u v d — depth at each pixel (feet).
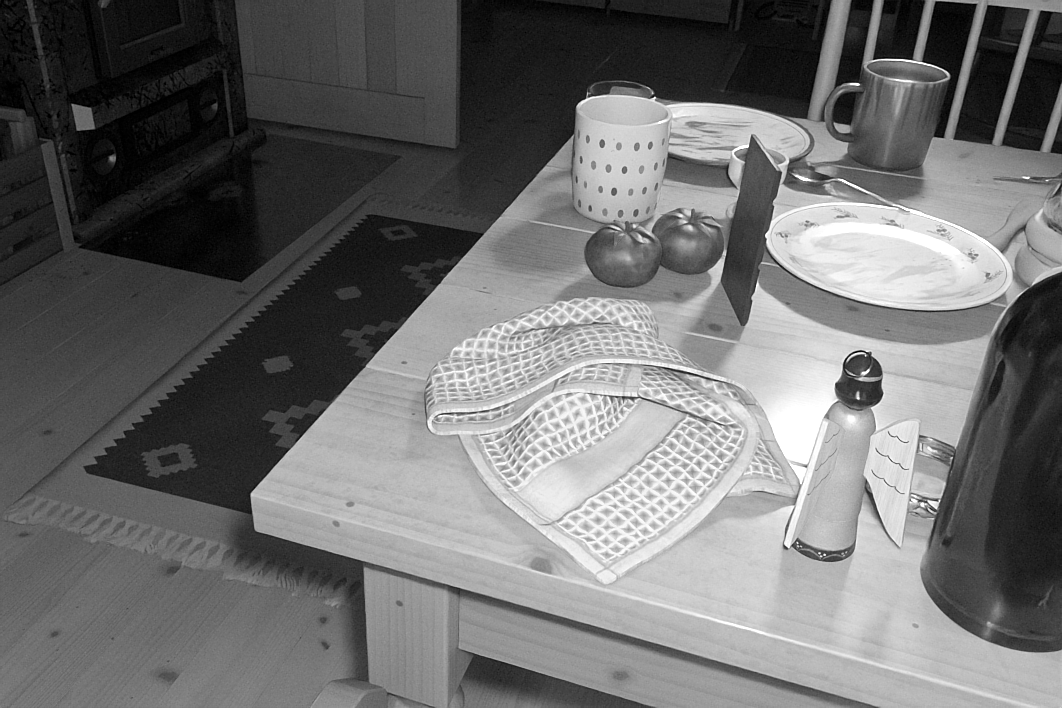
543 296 2.506
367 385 2.136
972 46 4.656
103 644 4.612
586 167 2.814
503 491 1.836
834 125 3.719
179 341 6.836
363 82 10.011
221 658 4.570
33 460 5.701
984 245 2.736
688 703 1.981
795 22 15.296
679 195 3.094
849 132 3.659
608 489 1.836
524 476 1.862
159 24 8.485
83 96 7.863
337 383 6.462
